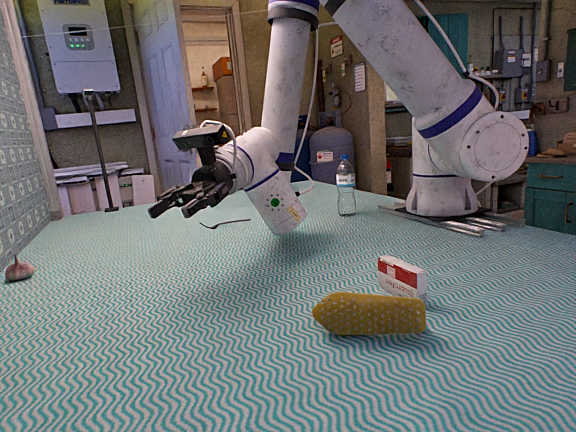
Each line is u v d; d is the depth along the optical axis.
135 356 0.560
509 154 0.855
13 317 0.732
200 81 5.773
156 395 0.471
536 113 2.515
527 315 0.574
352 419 0.405
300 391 0.454
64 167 3.107
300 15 0.914
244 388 0.469
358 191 1.698
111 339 0.615
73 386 0.505
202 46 5.696
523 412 0.395
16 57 1.551
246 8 3.404
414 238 0.979
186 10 3.258
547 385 0.429
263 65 3.551
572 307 0.586
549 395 0.415
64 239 1.312
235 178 0.781
